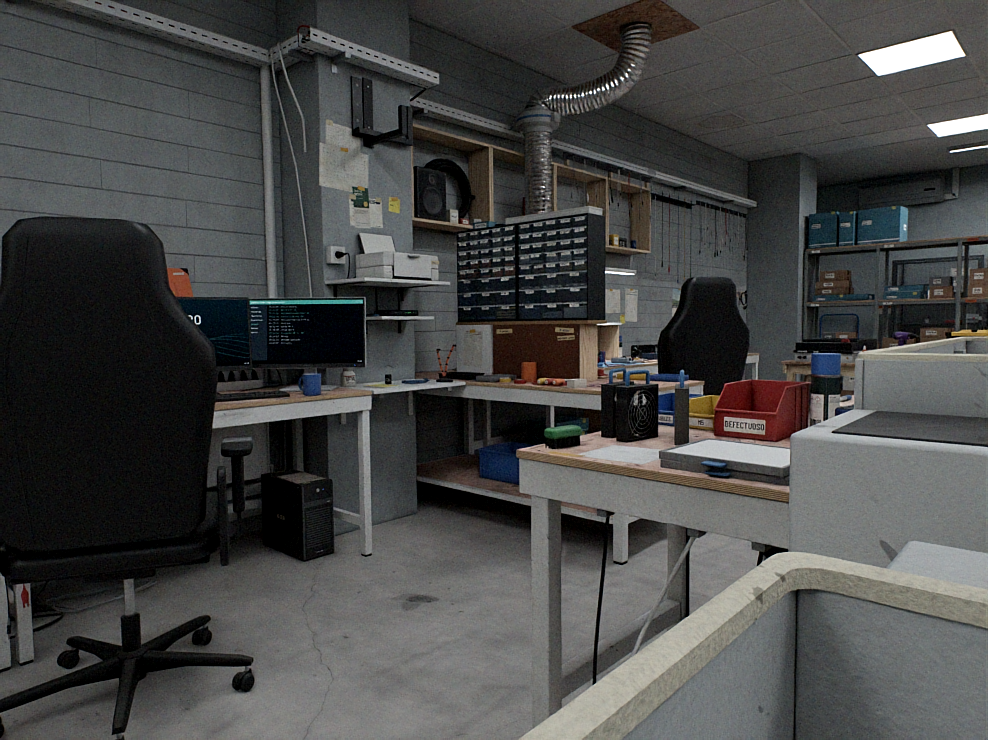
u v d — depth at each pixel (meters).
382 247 3.594
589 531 3.524
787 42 4.651
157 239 1.635
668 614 1.911
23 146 2.761
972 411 0.389
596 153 5.552
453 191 4.539
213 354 1.715
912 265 8.905
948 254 8.630
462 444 4.683
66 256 1.558
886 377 0.416
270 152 3.499
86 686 2.044
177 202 3.219
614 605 2.594
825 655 0.126
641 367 5.006
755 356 6.577
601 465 1.361
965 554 0.215
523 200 5.028
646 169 6.140
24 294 1.539
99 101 2.959
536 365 3.564
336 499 3.484
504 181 4.909
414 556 3.168
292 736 1.784
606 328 5.648
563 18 4.257
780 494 1.122
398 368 3.755
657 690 0.087
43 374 1.570
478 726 1.820
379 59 3.451
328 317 3.193
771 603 0.118
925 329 7.162
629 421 1.623
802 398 1.696
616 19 4.247
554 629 1.509
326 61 3.352
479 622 2.457
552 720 0.076
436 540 3.401
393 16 3.647
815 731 0.128
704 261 7.306
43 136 2.811
